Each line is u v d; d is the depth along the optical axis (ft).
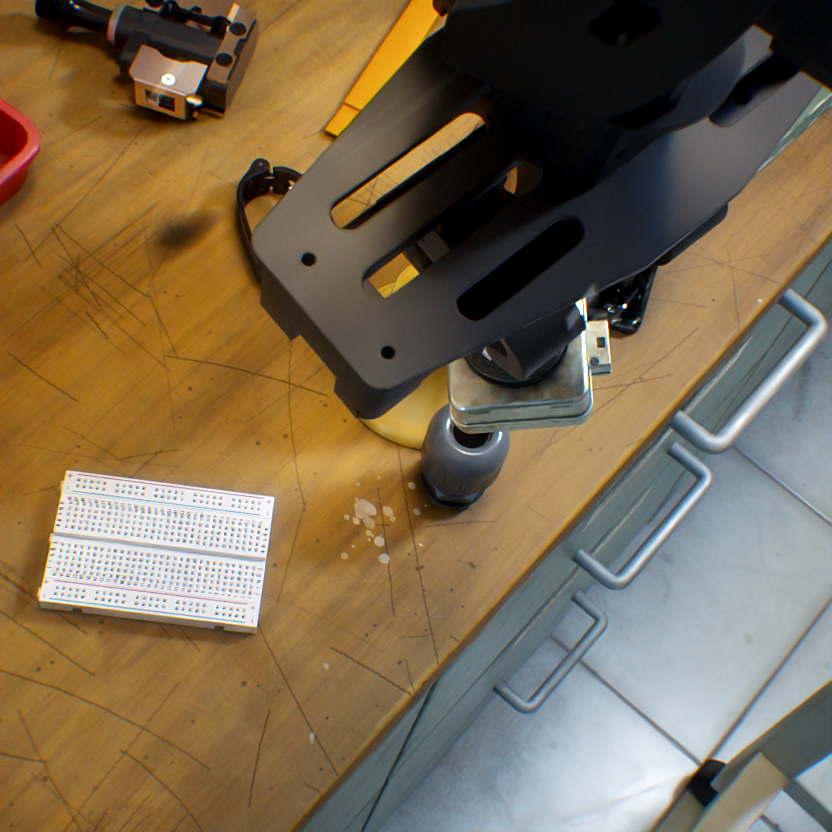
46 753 1.792
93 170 2.175
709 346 2.182
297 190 0.979
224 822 1.784
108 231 2.132
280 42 2.329
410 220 0.982
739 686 5.113
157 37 2.215
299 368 2.074
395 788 3.653
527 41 0.806
